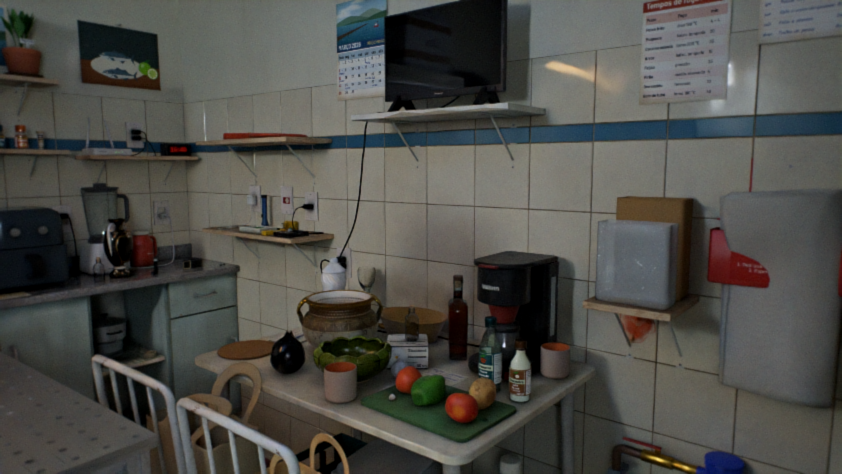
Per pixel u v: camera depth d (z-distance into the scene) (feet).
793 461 4.607
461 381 5.114
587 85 5.366
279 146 8.272
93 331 8.201
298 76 7.890
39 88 8.147
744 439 4.816
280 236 7.355
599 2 5.235
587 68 5.351
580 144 5.463
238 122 8.835
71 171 8.533
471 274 6.390
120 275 8.134
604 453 5.608
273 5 8.077
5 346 6.889
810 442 4.521
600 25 5.249
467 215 6.348
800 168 4.392
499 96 5.958
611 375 5.488
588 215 5.480
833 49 4.197
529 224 5.881
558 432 5.900
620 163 5.243
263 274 8.804
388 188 7.040
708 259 4.662
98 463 3.244
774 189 4.511
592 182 5.430
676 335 5.079
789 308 4.255
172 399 4.010
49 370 7.274
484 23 5.504
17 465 3.151
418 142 6.680
